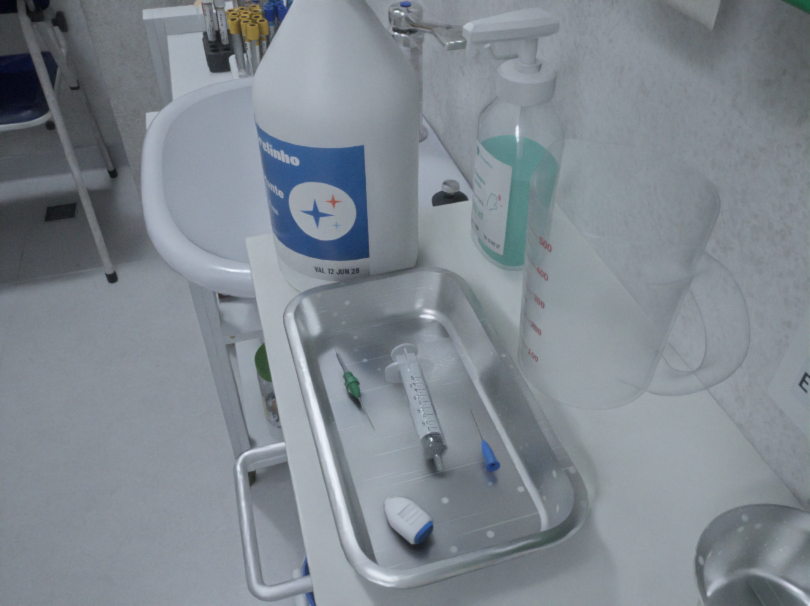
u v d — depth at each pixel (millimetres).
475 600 317
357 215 421
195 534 1406
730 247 367
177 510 1447
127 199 2316
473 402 401
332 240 431
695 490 358
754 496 356
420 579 293
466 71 696
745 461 372
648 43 403
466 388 409
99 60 1940
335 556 333
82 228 2195
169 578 1338
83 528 1419
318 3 371
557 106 524
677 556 332
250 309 1214
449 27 608
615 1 427
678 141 393
